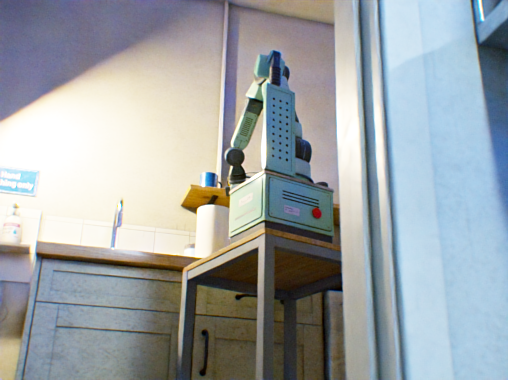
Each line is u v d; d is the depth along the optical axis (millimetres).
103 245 2892
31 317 2152
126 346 2205
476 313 900
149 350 2220
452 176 976
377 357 889
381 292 904
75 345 2164
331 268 2080
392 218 917
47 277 2212
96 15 3331
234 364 2279
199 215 2665
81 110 3114
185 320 2076
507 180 1001
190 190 2901
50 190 2929
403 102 983
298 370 2332
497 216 971
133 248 2923
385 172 946
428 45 1061
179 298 2313
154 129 3179
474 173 989
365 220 963
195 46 3423
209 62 3409
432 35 1071
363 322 916
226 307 2338
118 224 2667
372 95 1020
